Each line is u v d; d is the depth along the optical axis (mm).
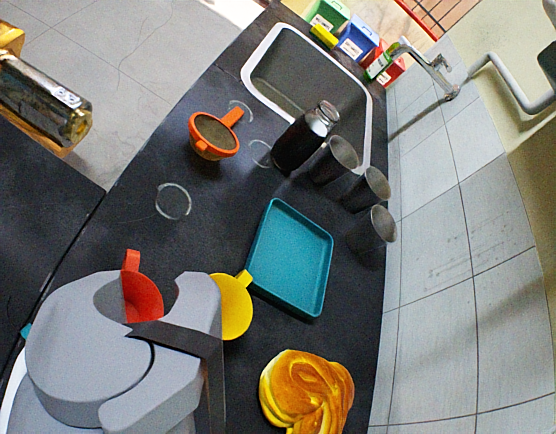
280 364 379
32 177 343
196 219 451
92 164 1292
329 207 617
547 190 373
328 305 511
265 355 415
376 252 638
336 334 494
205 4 2334
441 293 474
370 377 492
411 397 413
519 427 243
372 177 637
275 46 934
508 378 297
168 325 110
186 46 1965
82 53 1494
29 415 71
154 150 461
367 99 945
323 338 477
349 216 639
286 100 1059
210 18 2269
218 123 520
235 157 542
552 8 253
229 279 372
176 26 2009
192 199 461
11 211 312
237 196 508
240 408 364
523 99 449
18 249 302
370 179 641
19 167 336
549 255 330
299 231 541
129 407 73
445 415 346
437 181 620
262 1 2906
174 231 425
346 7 2575
